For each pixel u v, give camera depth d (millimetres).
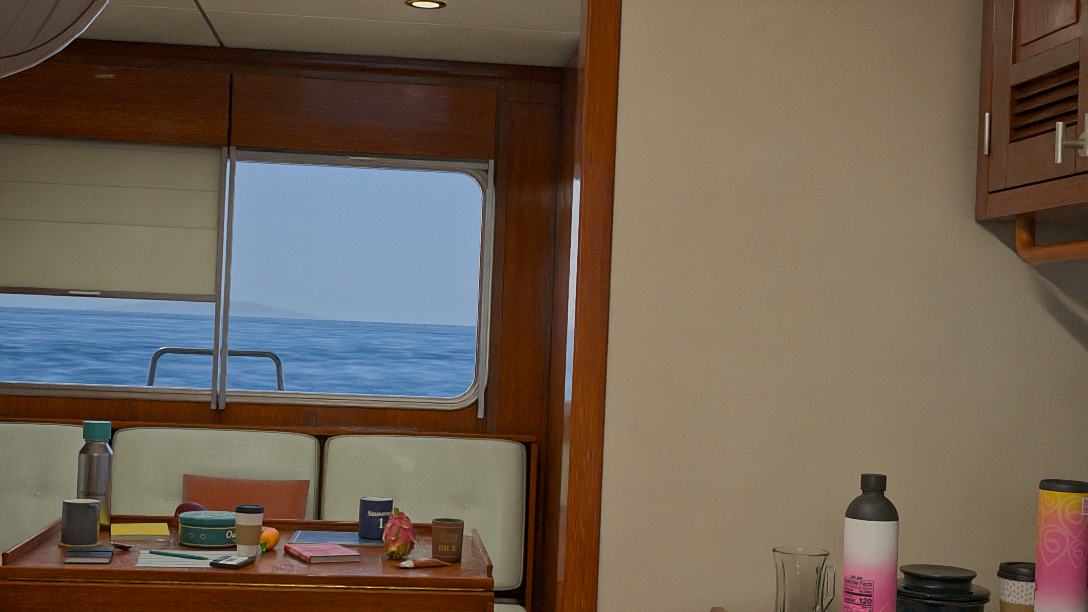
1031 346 1835
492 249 4571
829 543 1807
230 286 4478
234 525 3379
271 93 4453
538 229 4591
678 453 1789
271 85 4453
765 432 1800
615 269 1783
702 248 1794
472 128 4512
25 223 4406
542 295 4590
